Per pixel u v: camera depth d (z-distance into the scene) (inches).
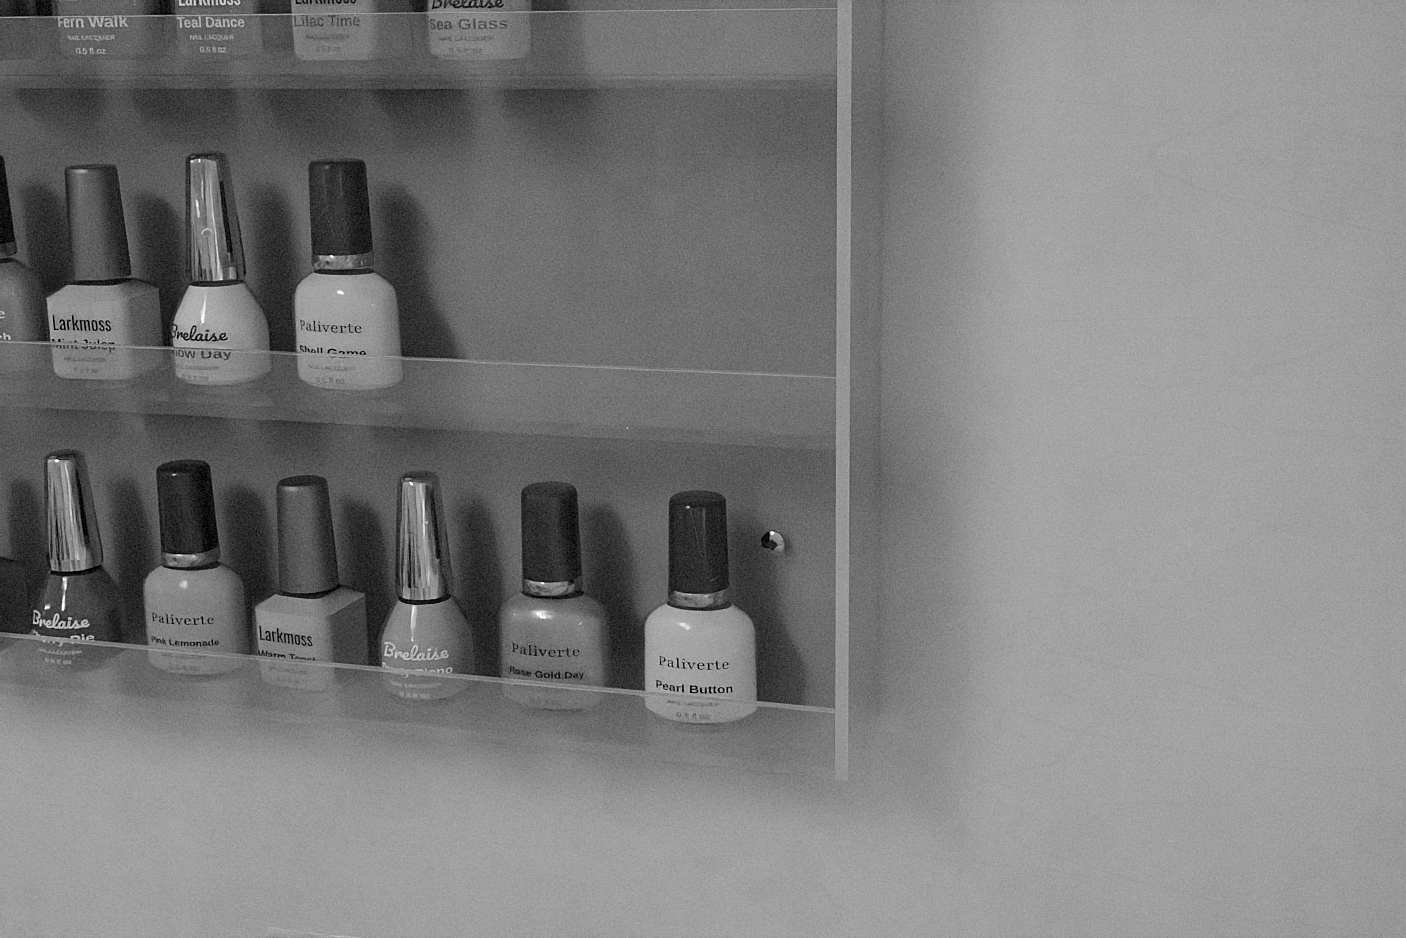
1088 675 23.75
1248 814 23.63
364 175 23.60
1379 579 22.46
